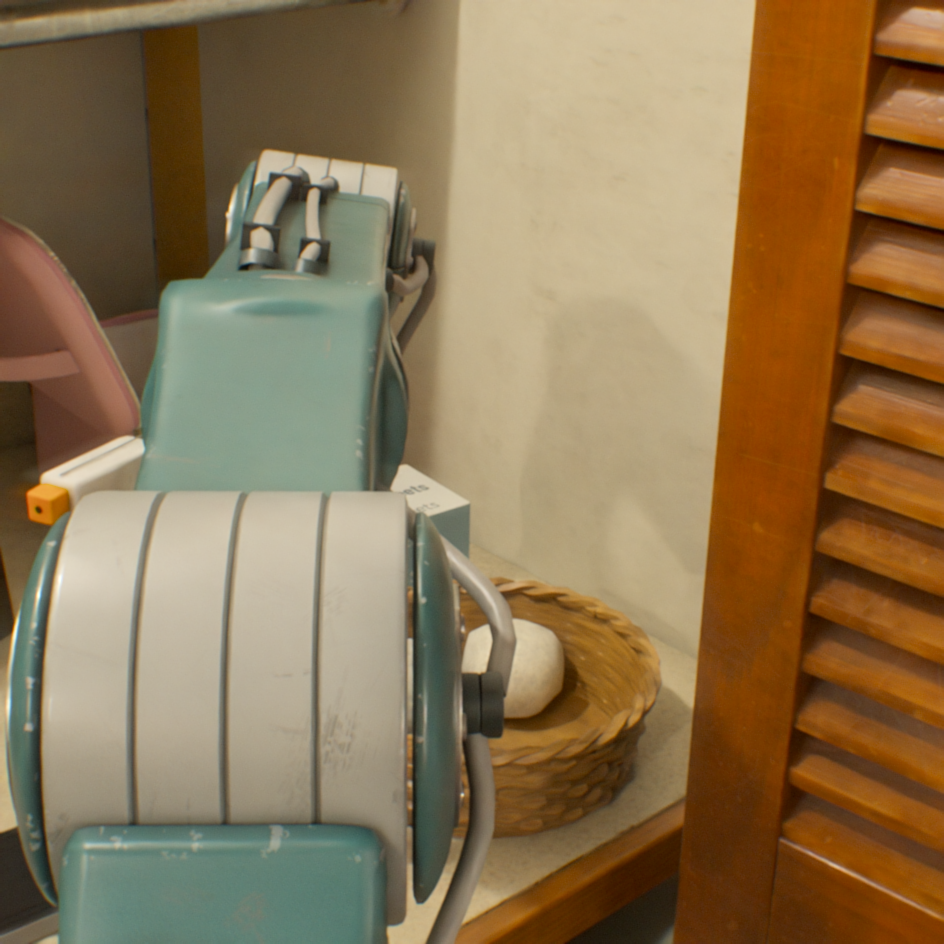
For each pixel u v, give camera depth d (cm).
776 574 74.8
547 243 114.5
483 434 125.1
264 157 70.3
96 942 34.2
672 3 101.0
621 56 105.0
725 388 73.4
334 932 34.4
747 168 69.2
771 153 68.3
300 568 36.4
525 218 115.4
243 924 34.4
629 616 118.9
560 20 107.9
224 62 135.9
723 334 105.2
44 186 142.5
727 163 101.3
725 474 74.9
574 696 109.5
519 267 117.2
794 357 70.6
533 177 113.7
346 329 46.2
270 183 63.6
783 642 75.7
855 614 73.0
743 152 69.1
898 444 70.6
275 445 42.3
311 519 37.7
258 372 44.7
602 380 114.3
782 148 67.9
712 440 108.4
